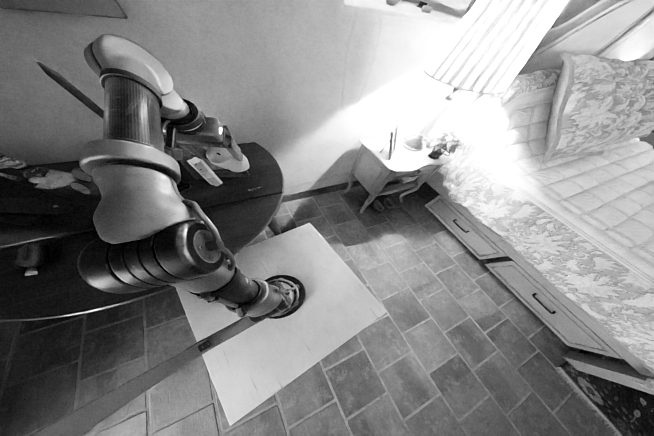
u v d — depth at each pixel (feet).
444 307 3.743
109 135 0.485
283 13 1.550
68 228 1.552
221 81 1.848
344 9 1.681
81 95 1.292
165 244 0.428
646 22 2.868
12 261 1.362
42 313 1.217
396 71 2.420
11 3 1.070
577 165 3.217
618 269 2.305
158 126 0.600
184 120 0.983
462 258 4.490
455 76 2.005
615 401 3.176
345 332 1.805
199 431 2.396
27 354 2.593
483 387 3.067
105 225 0.411
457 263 4.392
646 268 2.196
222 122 2.245
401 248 4.423
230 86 1.916
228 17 1.463
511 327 3.691
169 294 3.241
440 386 2.996
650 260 2.229
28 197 1.392
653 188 3.104
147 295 1.359
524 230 3.026
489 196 3.271
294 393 2.721
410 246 4.495
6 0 1.057
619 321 2.431
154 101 0.631
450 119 3.408
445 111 3.595
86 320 2.889
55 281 1.327
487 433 2.747
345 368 2.968
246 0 1.414
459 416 2.815
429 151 3.429
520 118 2.895
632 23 2.784
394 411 2.751
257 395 1.472
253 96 2.089
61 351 2.654
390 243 4.466
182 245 0.440
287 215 4.538
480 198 3.430
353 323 1.860
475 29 1.737
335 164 3.993
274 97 2.182
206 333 1.657
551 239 2.742
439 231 4.887
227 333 1.463
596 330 2.963
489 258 4.594
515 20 1.589
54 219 1.580
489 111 2.910
